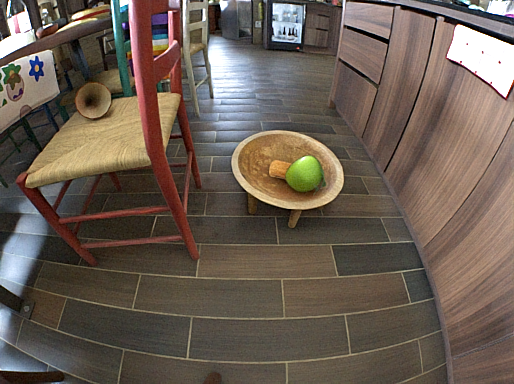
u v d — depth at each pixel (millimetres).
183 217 603
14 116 446
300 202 717
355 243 779
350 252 756
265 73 2136
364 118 1042
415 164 677
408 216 734
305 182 723
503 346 178
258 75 2087
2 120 402
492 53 180
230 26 3805
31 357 524
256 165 904
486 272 315
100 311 662
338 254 756
